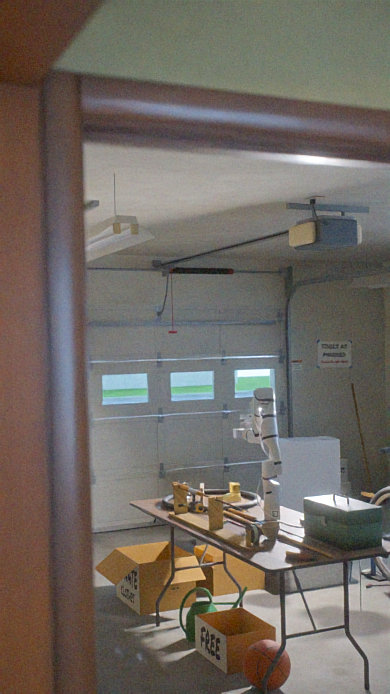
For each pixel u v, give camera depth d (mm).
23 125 1033
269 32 1250
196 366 8086
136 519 7814
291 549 3947
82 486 1113
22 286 1031
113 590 5855
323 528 4079
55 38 879
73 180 1111
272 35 1252
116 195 4722
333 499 4161
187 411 8042
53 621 1093
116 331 7754
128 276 7850
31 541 1033
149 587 5143
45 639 1040
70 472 1104
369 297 9004
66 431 1101
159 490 7914
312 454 7032
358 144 1316
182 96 1175
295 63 1269
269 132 1241
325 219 5083
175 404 7990
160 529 7771
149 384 7880
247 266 8382
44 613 1039
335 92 1299
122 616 5285
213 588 5657
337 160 1360
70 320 1106
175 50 1185
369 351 8998
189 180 4342
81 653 1109
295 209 5149
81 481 1112
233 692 4091
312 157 1335
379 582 5899
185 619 5199
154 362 7903
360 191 4776
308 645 4703
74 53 1123
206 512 4772
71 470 1104
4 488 1020
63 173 1103
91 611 1121
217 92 1198
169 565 5327
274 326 8461
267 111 1233
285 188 4629
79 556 1109
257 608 5382
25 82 1021
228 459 8223
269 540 4138
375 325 9034
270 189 4649
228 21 1221
